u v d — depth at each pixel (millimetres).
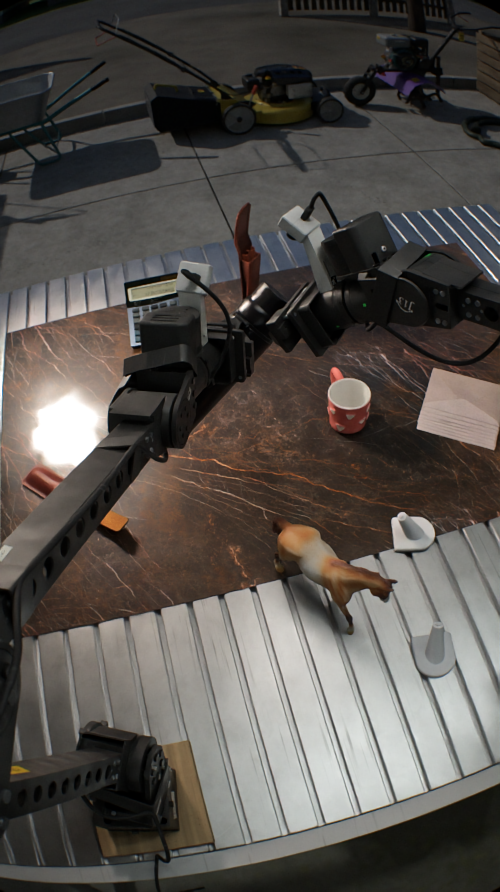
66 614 916
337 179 3383
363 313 695
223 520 1007
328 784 736
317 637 873
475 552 937
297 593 919
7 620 352
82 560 975
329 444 1090
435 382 1155
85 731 609
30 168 3874
